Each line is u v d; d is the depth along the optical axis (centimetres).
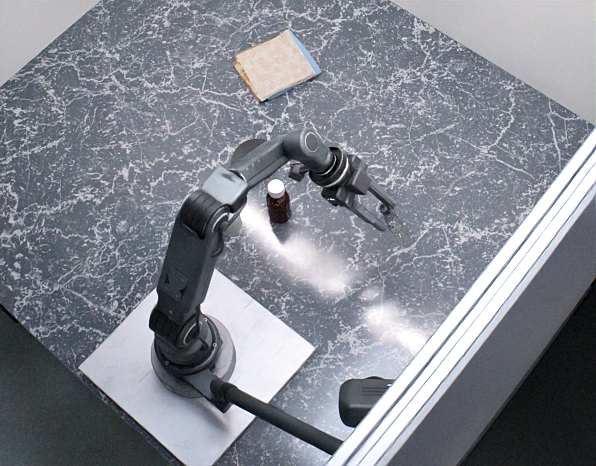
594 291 250.3
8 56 198.1
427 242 177.5
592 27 169.6
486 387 102.0
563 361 239.9
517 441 228.9
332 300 171.9
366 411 112.7
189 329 144.7
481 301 73.8
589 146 80.4
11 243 180.4
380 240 178.2
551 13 174.9
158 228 181.3
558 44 180.0
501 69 198.7
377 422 68.2
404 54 201.8
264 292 173.2
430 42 203.3
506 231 178.1
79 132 194.1
